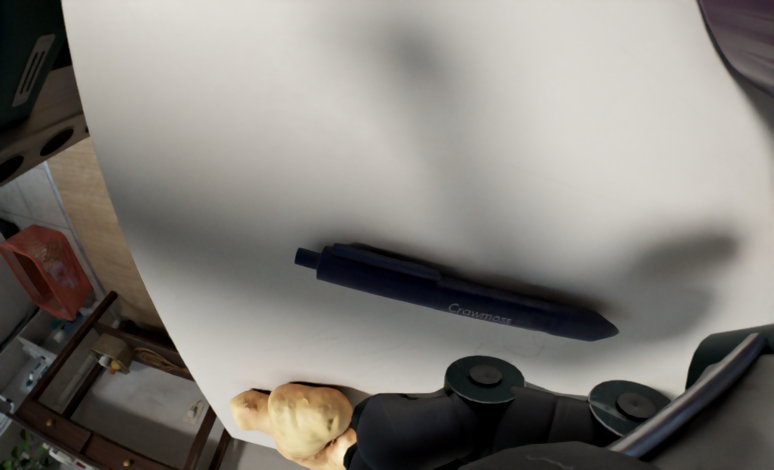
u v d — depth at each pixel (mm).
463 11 70
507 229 106
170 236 125
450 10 71
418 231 111
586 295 121
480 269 118
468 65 78
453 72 80
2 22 151
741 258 100
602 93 77
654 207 94
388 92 85
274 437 176
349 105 88
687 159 82
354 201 106
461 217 106
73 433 849
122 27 76
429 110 87
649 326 129
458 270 119
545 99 80
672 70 69
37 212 1181
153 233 126
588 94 78
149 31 77
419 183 100
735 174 81
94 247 1259
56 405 1133
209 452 1201
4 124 237
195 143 99
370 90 85
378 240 115
